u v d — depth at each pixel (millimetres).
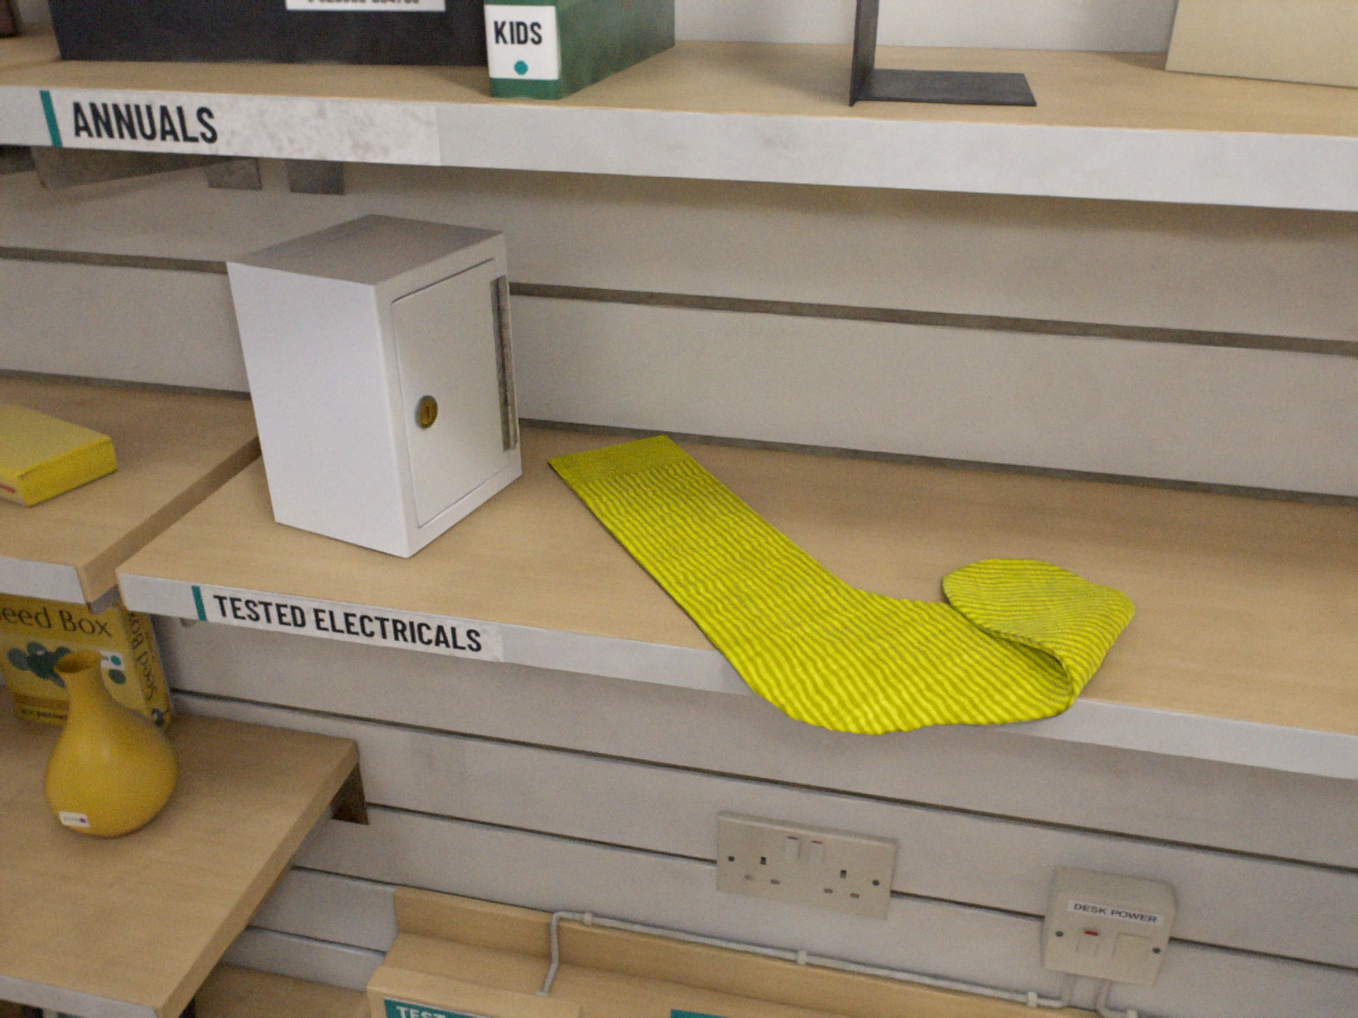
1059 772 835
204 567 622
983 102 432
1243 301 653
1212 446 697
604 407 777
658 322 739
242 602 606
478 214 731
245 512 679
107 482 714
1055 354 691
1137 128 388
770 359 734
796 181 419
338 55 538
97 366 855
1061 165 397
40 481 683
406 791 997
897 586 607
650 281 727
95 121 470
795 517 676
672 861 966
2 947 780
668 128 421
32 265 825
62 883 832
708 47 615
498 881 1026
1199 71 518
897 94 446
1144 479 728
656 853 973
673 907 991
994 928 920
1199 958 888
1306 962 881
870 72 508
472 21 526
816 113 413
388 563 627
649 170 430
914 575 617
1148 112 418
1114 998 927
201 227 780
